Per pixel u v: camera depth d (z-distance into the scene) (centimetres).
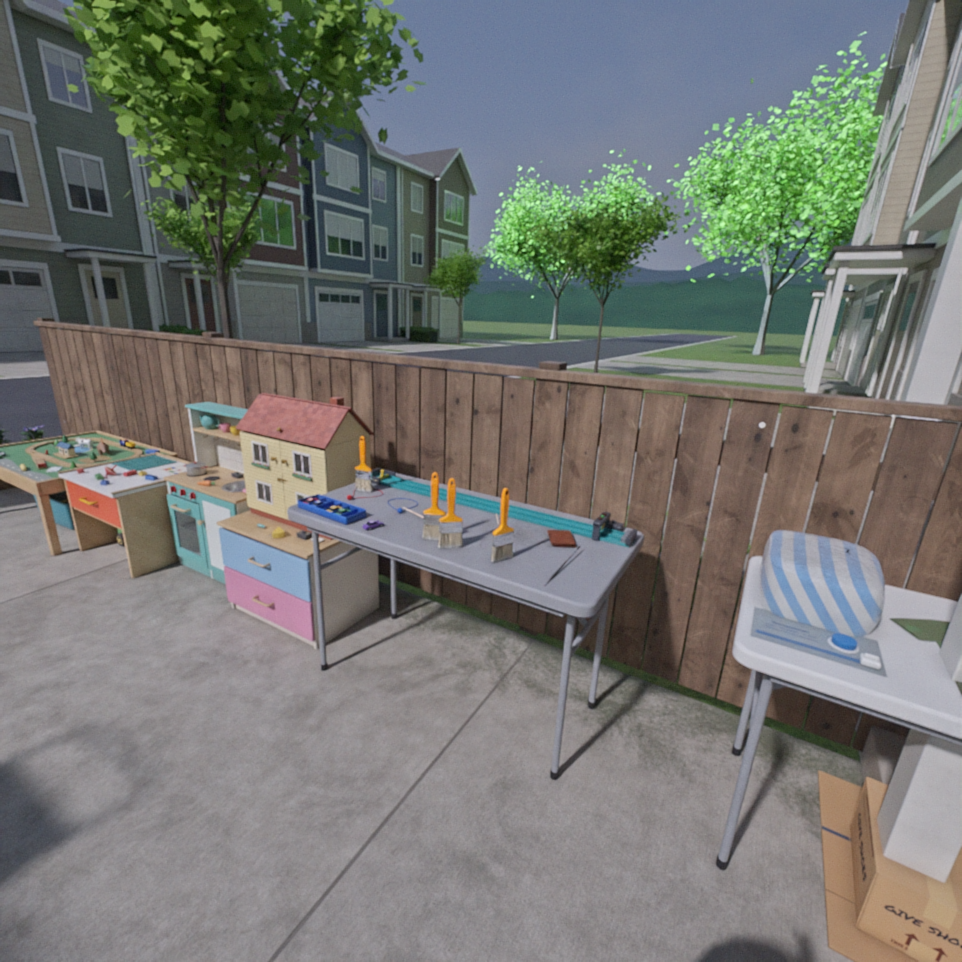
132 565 279.6
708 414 178.8
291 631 232.3
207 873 138.0
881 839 131.8
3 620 241.5
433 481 164.0
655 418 188.5
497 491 233.8
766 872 143.8
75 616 246.4
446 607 265.5
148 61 307.2
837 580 125.3
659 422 188.1
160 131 371.3
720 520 185.6
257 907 130.7
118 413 396.0
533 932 127.6
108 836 146.6
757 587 148.0
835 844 151.5
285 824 151.6
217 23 346.1
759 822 158.0
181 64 315.3
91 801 156.5
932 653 121.1
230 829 149.6
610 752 180.9
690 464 186.1
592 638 226.1
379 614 257.1
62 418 449.6
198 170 371.1
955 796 117.2
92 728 182.9
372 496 207.8
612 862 144.6
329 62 357.3
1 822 149.5
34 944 122.0
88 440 358.7
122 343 367.3
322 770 169.5
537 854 145.9
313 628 224.7
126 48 286.7
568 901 134.6
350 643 234.0
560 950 124.3
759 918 132.7
